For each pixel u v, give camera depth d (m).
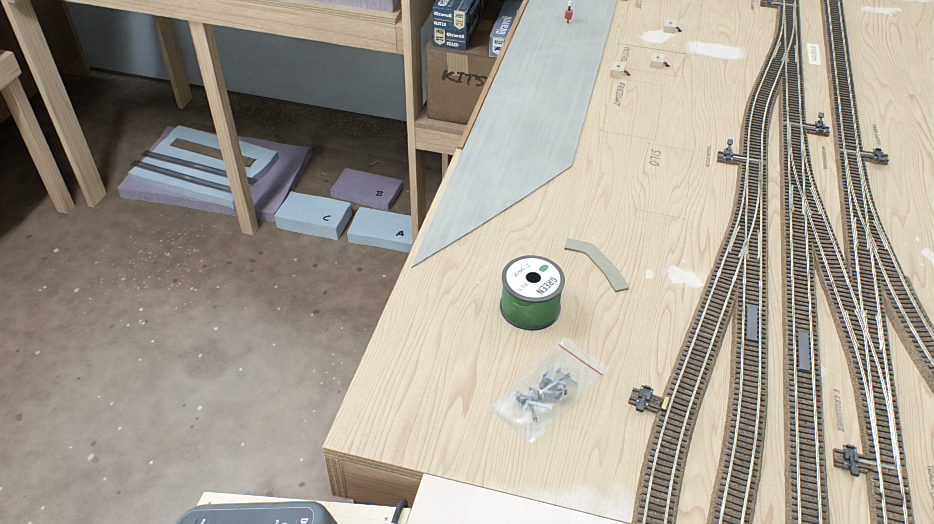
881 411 0.775
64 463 1.885
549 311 0.832
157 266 2.341
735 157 1.047
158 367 2.086
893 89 1.181
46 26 2.756
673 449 0.738
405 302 0.865
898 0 1.376
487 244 0.931
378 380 0.792
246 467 1.888
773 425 0.766
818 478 0.718
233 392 2.036
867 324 0.852
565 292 0.881
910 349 0.831
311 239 2.434
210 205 2.492
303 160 2.641
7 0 2.017
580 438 0.751
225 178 2.522
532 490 0.712
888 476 0.725
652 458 0.732
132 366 2.086
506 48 1.229
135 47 2.927
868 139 1.092
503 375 0.800
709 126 1.105
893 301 0.873
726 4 1.353
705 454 0.742
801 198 0.993
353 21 1.804
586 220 0.964
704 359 0.814
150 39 2.883
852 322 0.850
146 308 2.227
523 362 0.812
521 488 0.713
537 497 0.708
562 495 0.710
